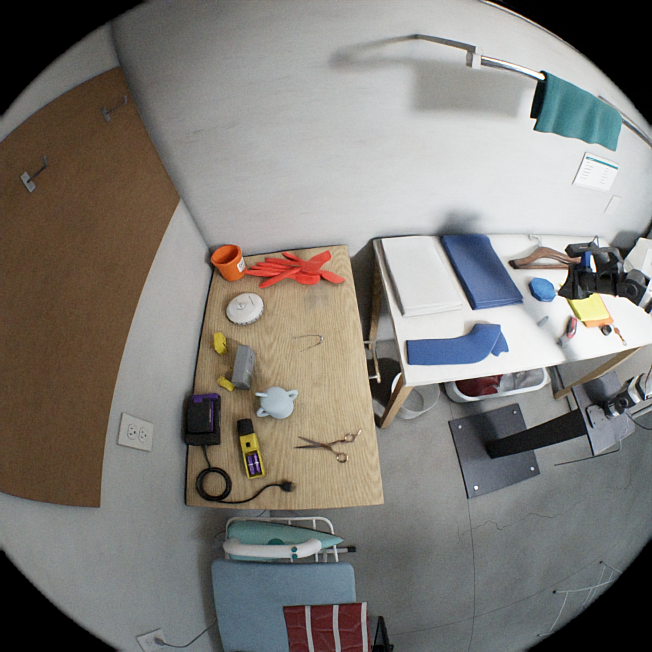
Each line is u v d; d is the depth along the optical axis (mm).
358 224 1006
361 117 652
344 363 825
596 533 986
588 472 1227
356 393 777
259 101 593
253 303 923
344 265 1014
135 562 406
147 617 332
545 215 937
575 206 872
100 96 374
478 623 876
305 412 763
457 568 1113
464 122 645
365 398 767
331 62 508
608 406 615
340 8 360
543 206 898
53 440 320
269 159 756
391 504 1350
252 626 479
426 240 1001
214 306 978
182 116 595
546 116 349
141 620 308
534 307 854
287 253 1053
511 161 744
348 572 557
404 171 810
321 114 641
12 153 204
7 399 248
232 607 512
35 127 231
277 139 700
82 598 207
